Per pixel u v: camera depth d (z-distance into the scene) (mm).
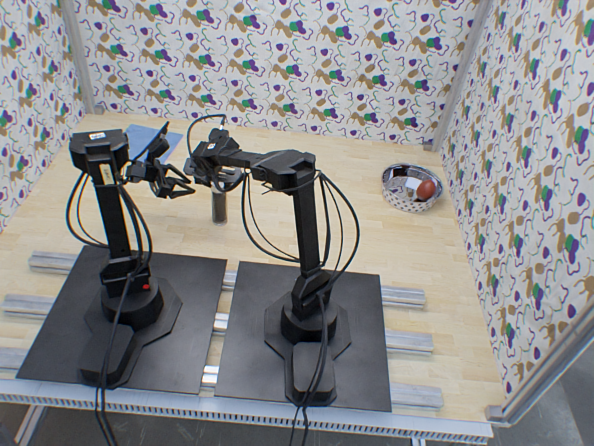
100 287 1166
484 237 1333
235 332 1123
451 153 1685
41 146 1492
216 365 1108
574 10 1001
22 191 1412
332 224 1488
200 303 1172
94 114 1788
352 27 1552
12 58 1296
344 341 1125
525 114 1168
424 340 1175
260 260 1352
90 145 861
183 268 1245
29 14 1354
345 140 1830
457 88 1656
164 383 1017
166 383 1017
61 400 1037
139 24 1577
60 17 1526
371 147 1814
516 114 1216
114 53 1650
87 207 1435
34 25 1385
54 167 1551
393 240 1464
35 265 1229
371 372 1084
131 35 1603
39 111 1460
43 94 1472
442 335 1231
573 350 868
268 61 1644
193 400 1047
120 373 997
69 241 1333
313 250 995
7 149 1317
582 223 899
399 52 1601
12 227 1349
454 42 1570
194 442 1767
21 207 1408
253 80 1695
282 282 1244
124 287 1004
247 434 1807
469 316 1283
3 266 1250
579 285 888
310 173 905
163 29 1584
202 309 1160
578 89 957
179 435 1780
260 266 1276
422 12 1509
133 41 1617
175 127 1780
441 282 1361
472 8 1494
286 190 894
